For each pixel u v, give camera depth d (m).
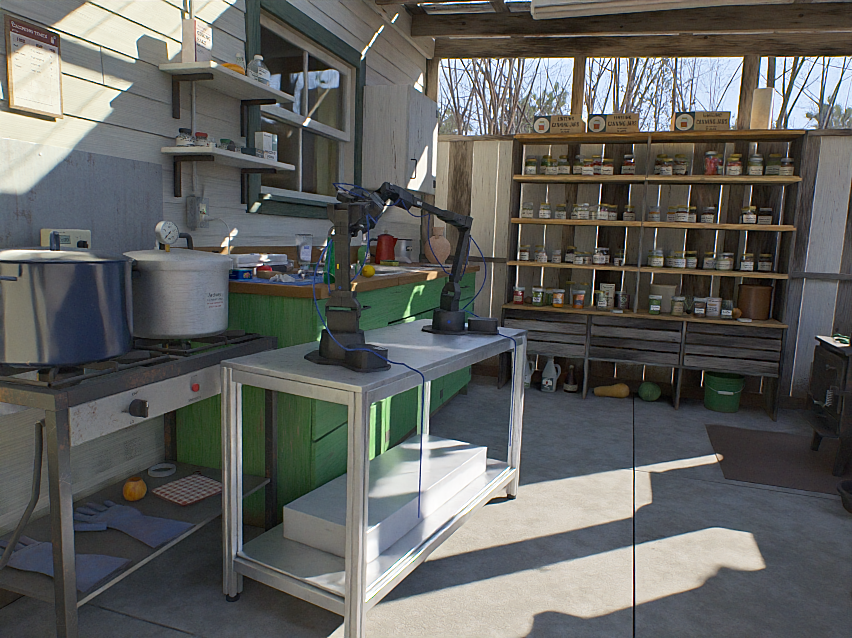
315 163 3.491
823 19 3.409
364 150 3.656
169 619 1.679
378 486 2.011
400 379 1.615
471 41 4.557
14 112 1.638
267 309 2.093
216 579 1.879
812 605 1.859
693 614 1.791
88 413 1.306
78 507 1.741
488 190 4.648
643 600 1.852
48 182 1.731
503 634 1.669
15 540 1.208
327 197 3.475
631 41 4.207
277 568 1.683
